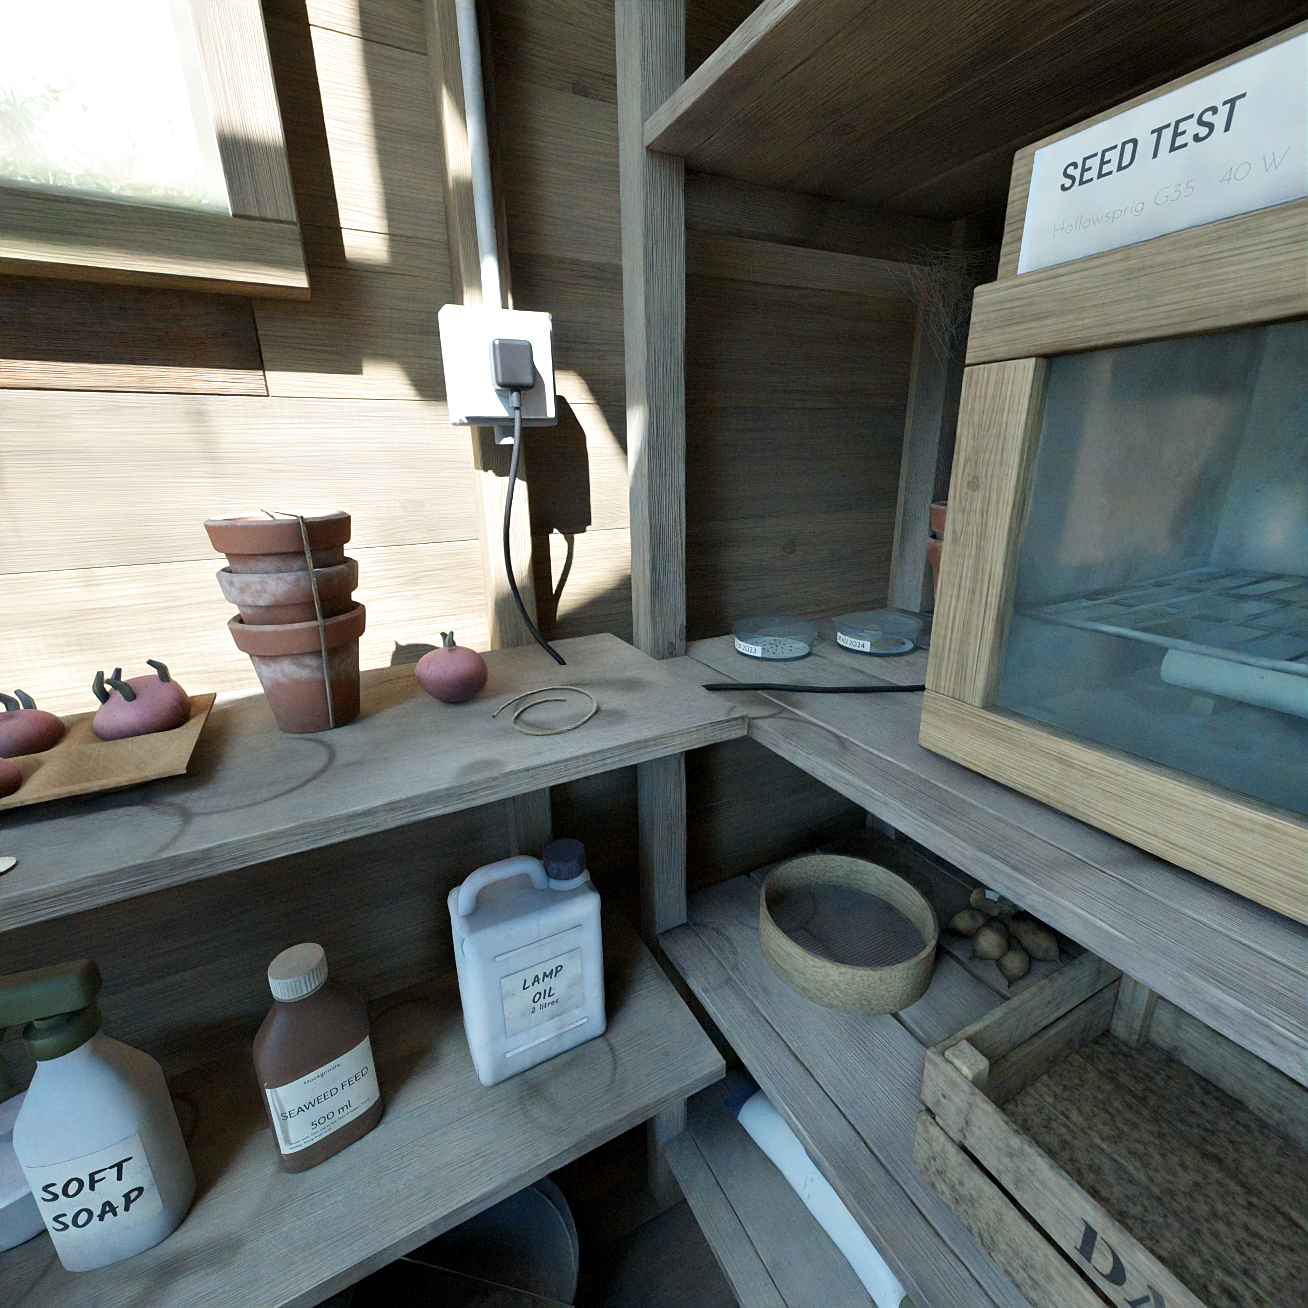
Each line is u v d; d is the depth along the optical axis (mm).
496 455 611
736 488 801
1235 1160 524
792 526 858
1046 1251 422
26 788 359
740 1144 889
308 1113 520
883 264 817
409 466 618
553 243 627
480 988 560
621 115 559
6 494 494
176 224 466
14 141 441
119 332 499
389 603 643
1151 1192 508
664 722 473
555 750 432
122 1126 455
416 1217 501
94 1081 448
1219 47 431
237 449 552
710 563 812
